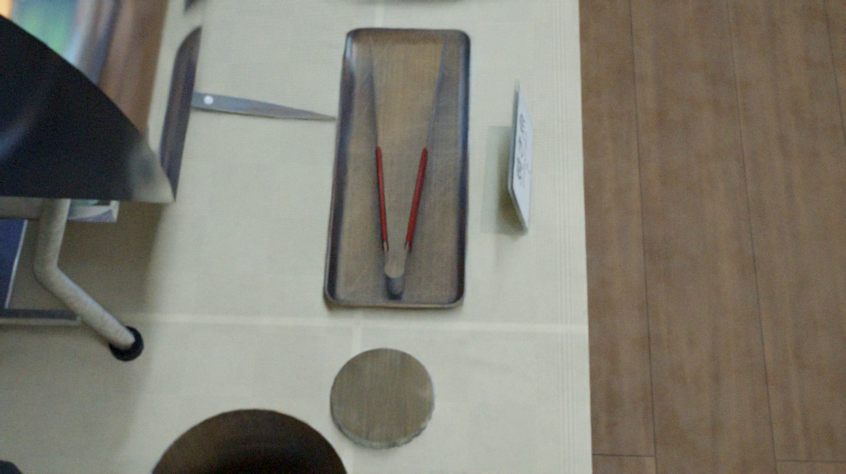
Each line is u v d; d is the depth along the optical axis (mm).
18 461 824
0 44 560
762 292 1768
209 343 865
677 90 1941
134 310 878
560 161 936
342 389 836
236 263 896
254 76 977
